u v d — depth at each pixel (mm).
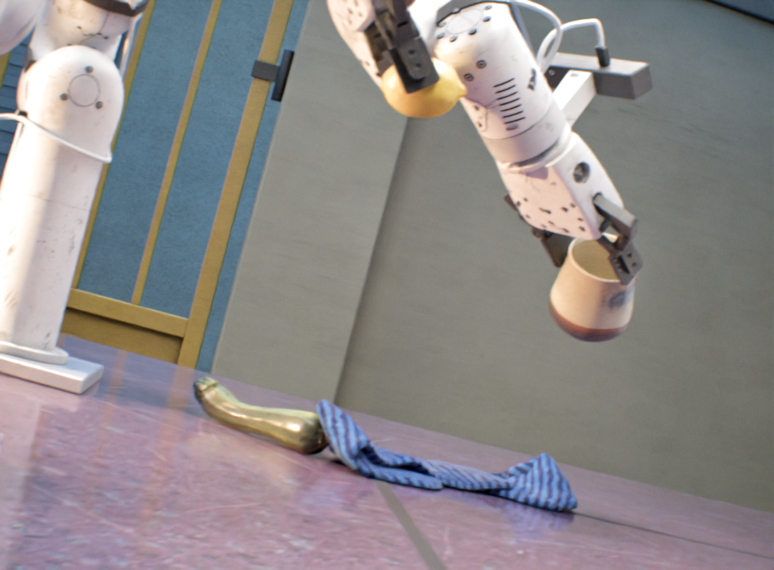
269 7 6184
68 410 1156
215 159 6173
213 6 2612
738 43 2750
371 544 910
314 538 876
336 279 2603
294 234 2591
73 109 1317
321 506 1017
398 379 2682
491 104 1189
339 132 2597
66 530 697
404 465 1339
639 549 1234
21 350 1310
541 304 2712
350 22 1174
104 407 1246
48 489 791
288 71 2612
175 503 865
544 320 2714
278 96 2608
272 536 844
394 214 2673
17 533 657
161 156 6144
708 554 1322
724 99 2749
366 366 2674
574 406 2726
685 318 2749
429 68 1122
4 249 1322
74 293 2588
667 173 2737
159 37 6128
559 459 2725
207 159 6169
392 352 2679
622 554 1172
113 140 2596
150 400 1407
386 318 2676
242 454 1188
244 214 6195
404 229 2676
